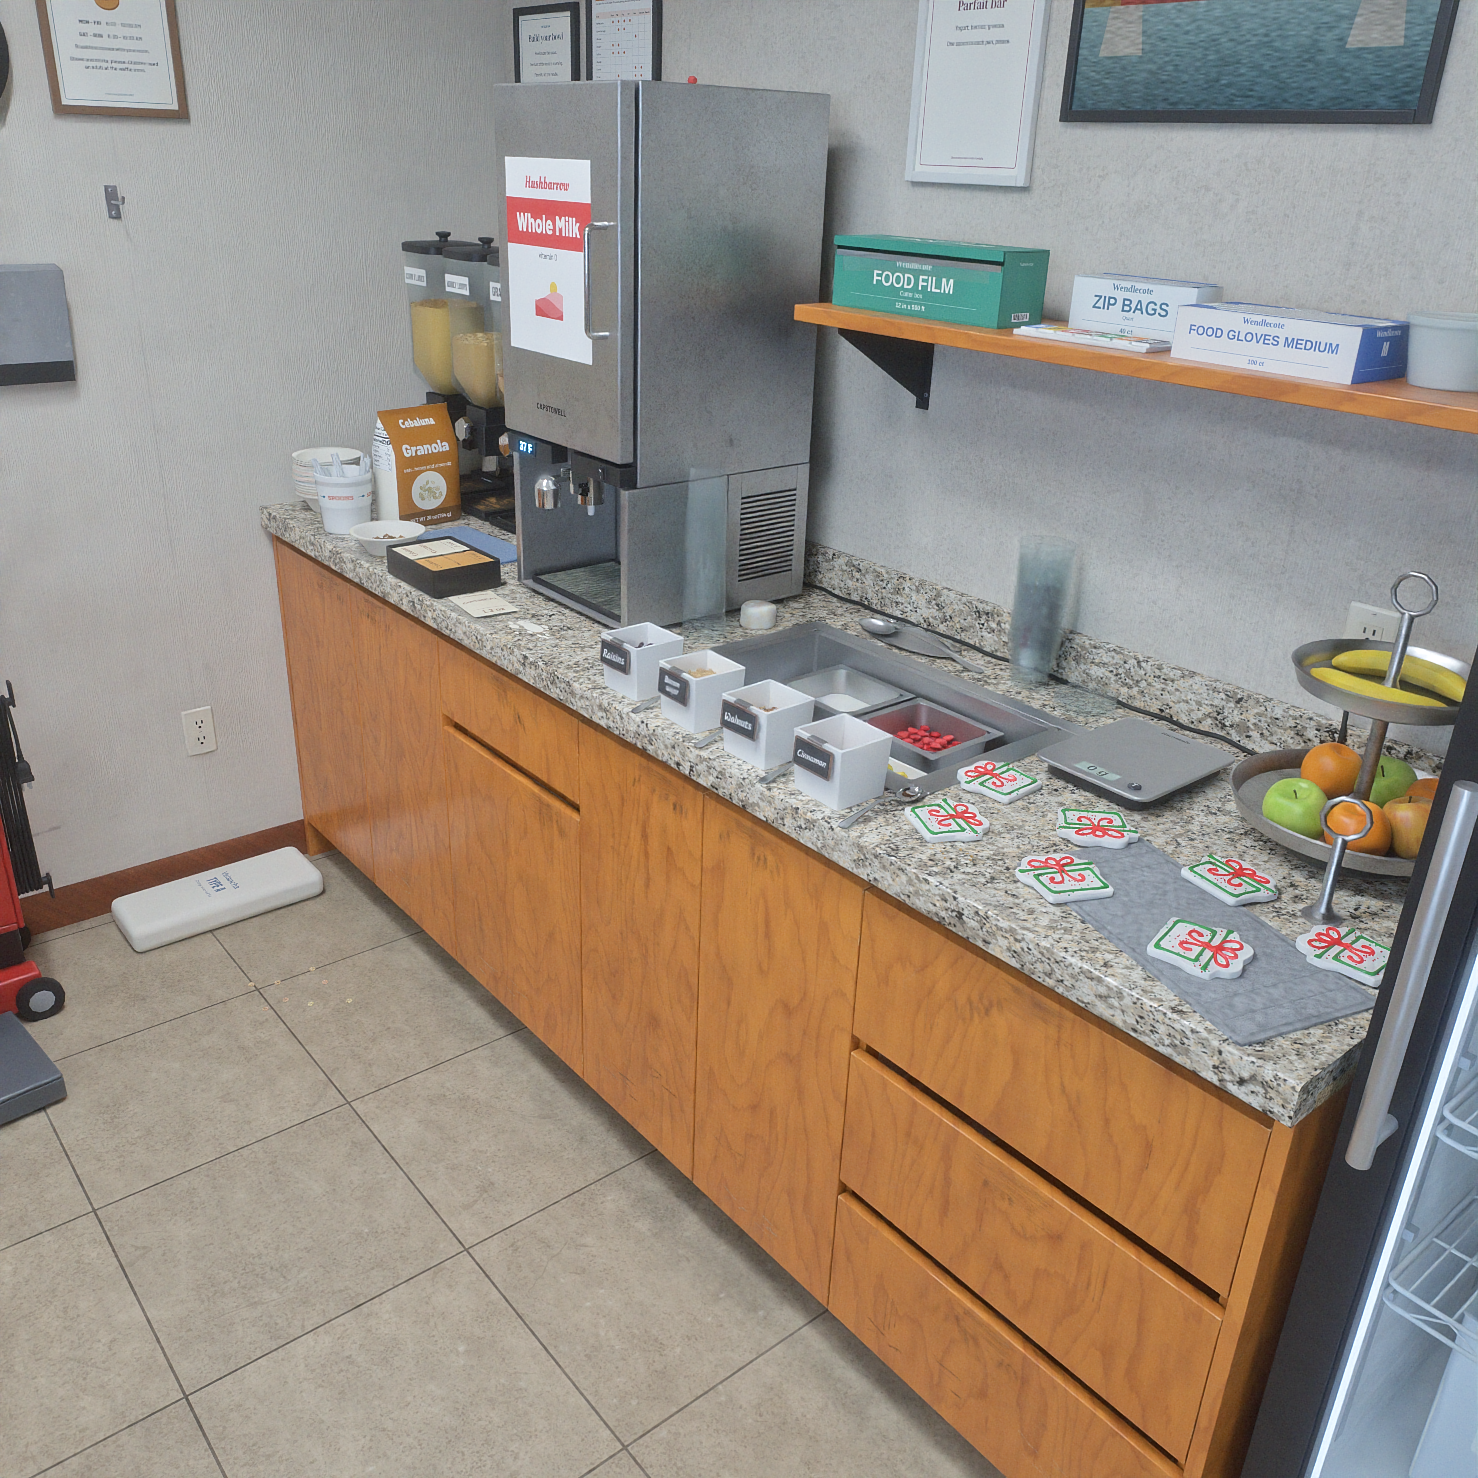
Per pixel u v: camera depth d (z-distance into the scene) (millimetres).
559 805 2228
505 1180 2302
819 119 2106
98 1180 2270
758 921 1841
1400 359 1517
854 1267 1858
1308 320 1495
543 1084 2542
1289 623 1815
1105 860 1561
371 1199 2250
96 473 2713
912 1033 1636
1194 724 1946
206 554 2916
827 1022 1770
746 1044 1941
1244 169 1715
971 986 1533
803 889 1742
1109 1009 1347
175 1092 2485
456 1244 2164
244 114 2662
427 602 2386
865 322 1964
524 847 2362
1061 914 1453
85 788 2920
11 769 2547
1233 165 1725
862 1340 1886
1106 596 2041
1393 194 1581
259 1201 2238
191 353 2752
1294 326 1504
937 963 1569
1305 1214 1346
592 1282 2101
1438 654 1588
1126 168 1845
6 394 2560
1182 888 1506
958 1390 1736
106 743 2916
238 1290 2063
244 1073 2542
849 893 1668
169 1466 1787
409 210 2945
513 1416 1875
